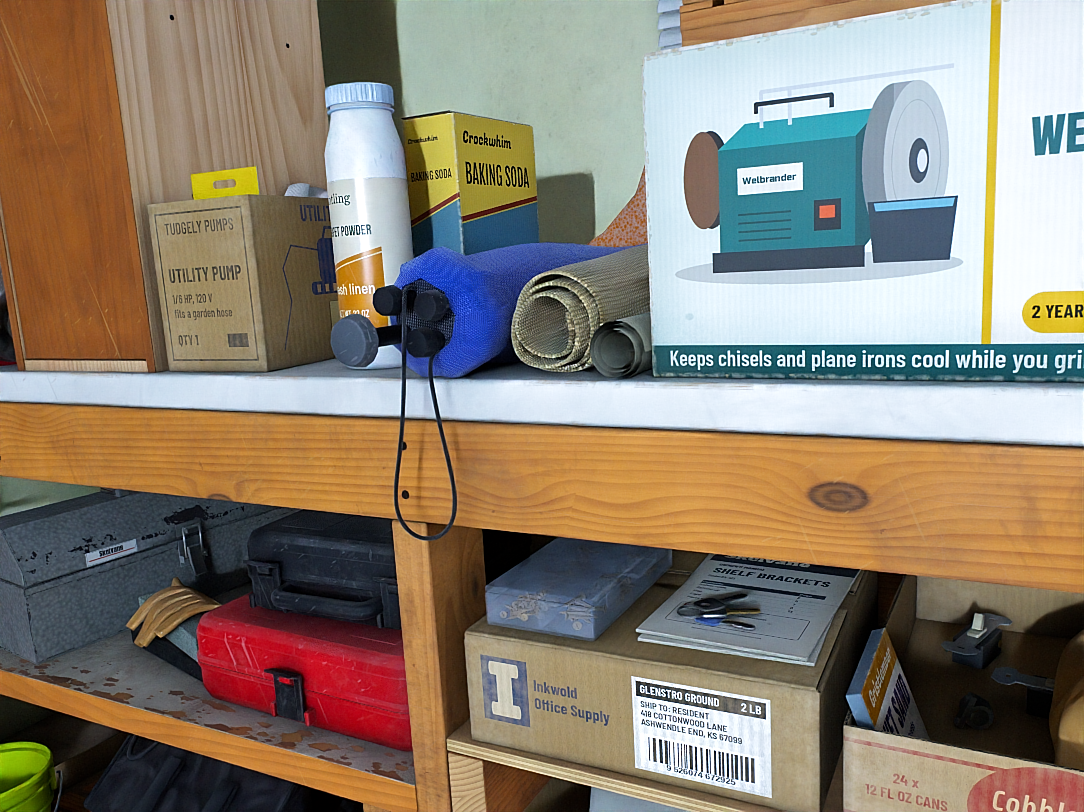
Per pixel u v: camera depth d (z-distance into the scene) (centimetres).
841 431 58.7
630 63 123.5
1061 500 53.1
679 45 118.4
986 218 54.4
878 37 55.3
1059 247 52.9
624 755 72.1
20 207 96.4
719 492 63.1
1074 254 52.6
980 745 73.0
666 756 70.4
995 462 54.4
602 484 67.4
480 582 84.1
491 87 134.1
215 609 102.1
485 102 135.0
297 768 89.6
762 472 61.4
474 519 73.6
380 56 142.2
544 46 128.9
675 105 62.0
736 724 67.1
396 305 68.2
